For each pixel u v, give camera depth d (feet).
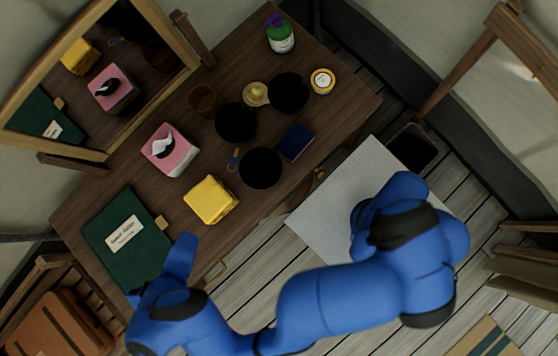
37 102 2.473
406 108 6.872
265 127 4.136
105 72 2.894
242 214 4.090
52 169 3.988
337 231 4.351
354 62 6.610
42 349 4.647
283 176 4.084
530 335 6.014
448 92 4.710
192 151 3.986
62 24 2.632
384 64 5.635
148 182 4.198
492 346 6.026
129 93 3.456
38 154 3.081
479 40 3.035
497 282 5.580
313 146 4.081
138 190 4.202
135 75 3.290
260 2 4.600
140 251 4.081
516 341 6.004
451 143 5.948
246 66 4.204
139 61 3.159
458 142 5.669
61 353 4.618
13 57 2.468
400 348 6.193
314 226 4.375
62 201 4.684
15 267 4.862
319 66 4.138
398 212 2.057
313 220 4.381
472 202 6.274
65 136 3.130
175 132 3.911
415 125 5.675
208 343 2.320
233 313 6.474
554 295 3.968
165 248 4.061
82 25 2.211
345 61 6.624
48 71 2.286
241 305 6.466
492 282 5.698
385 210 2.140
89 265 4.190
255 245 6.520
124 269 4.082
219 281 6.524
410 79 5.320
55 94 2.584
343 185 4.382
